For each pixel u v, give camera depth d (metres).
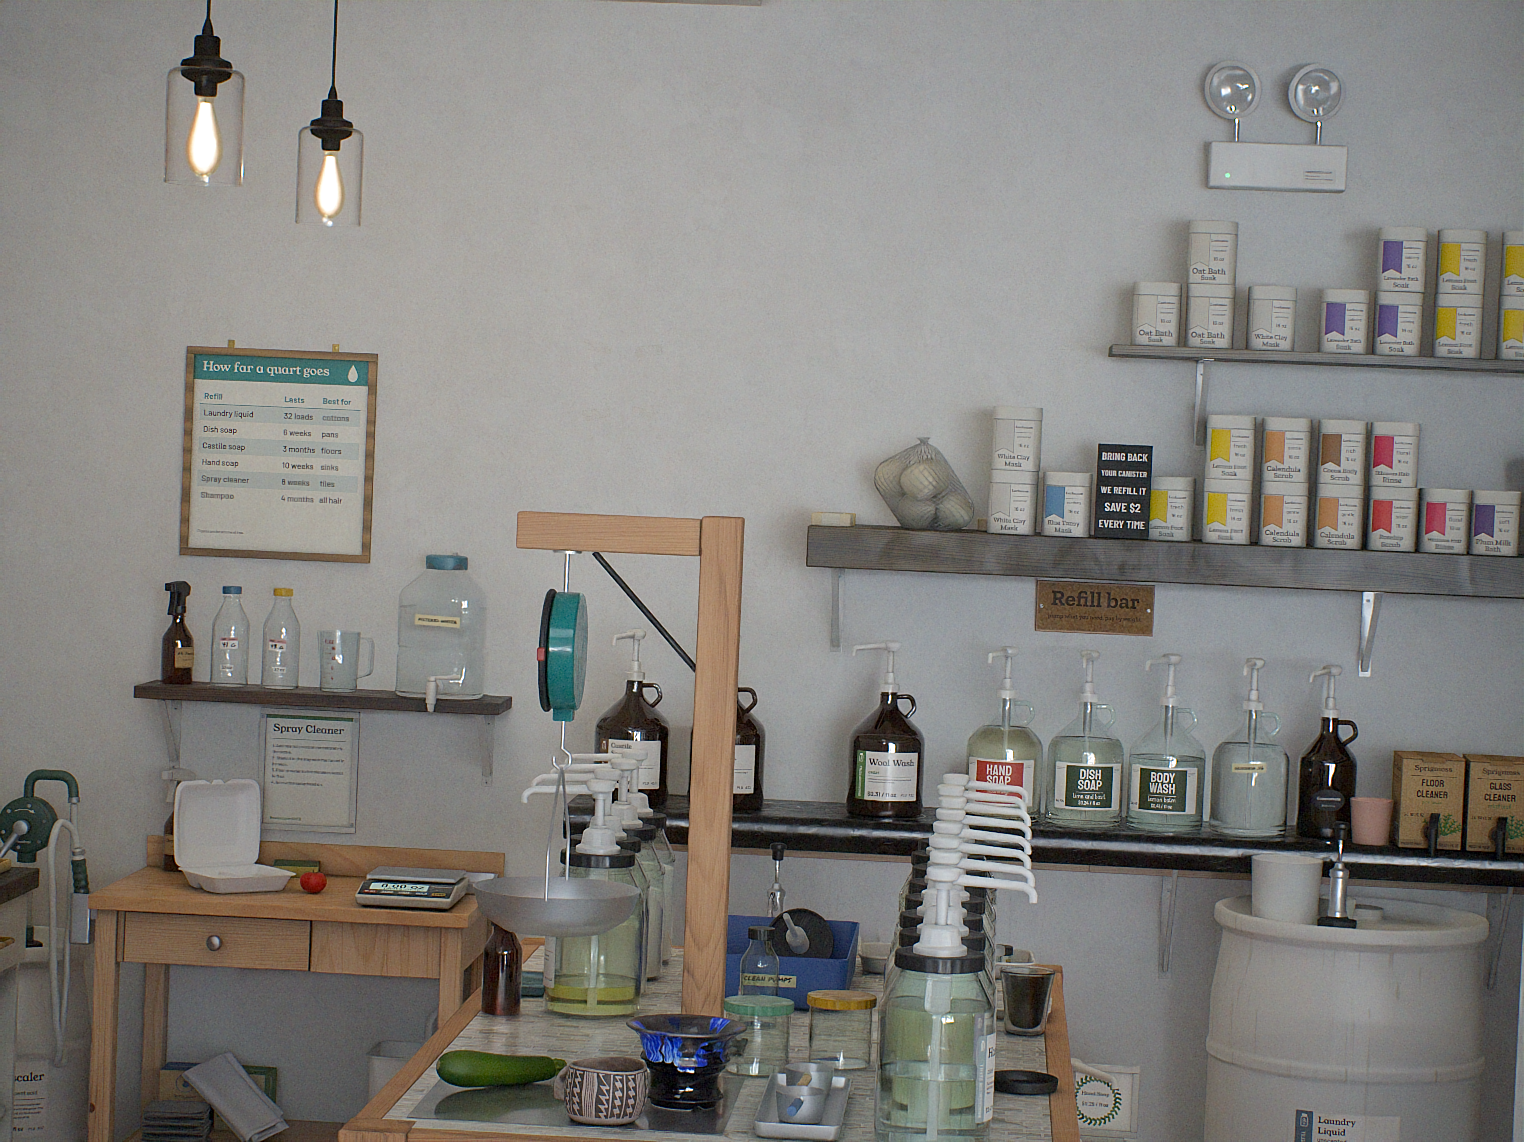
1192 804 7.681
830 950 5.934
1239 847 7.598
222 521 8.077
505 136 8.009
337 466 8.054
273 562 8.082
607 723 7.750
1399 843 7.579
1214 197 7.904
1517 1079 0.921
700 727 5.237
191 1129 7.711
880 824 7.655
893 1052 4.566
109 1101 7.614
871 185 7.956
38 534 8.117
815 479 7.989
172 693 7.895
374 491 8.060
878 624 7.991
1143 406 7.932
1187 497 7.713
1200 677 7.946
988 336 7.950
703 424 8.002
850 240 7.964
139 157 8.068
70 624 8.120
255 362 8.058
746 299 7.985
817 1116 4.707
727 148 7.975
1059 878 7.984
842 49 7.949
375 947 7.571
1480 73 7.854
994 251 7.942
